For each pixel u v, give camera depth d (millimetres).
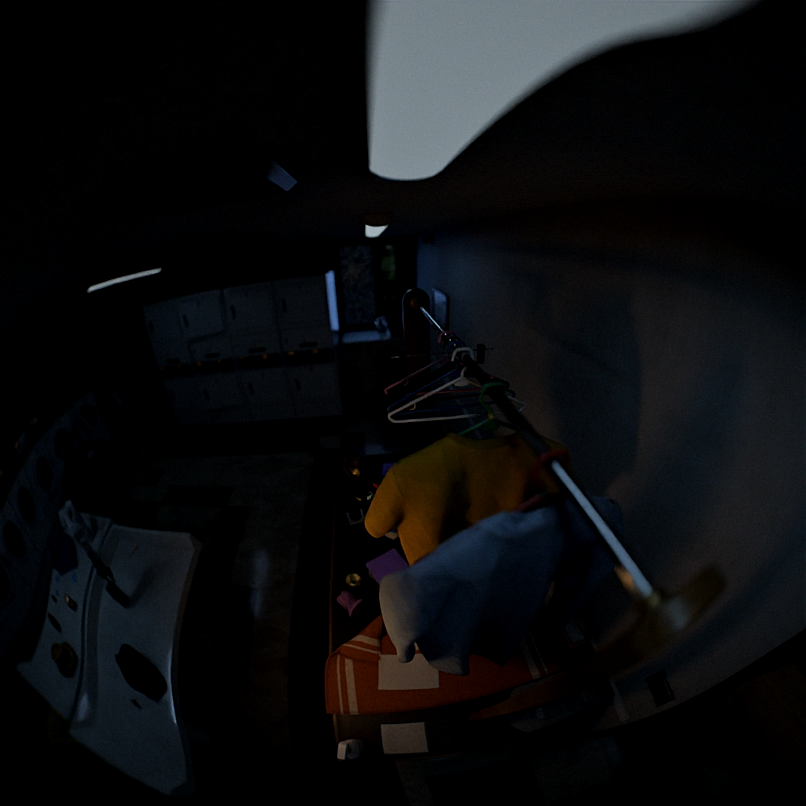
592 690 578
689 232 472
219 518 2427
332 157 481
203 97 157
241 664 1207
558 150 408
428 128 229
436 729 554
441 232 2785
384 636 935
